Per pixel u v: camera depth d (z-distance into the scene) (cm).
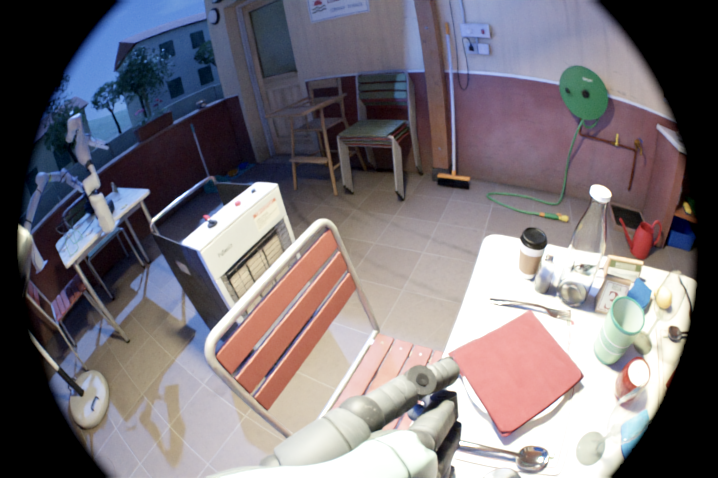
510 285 64.5
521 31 160.4
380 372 85.8
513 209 212.9
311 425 11.1
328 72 259.4
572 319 52.4
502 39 172.6
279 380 66.1
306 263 74.0
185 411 123.6
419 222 219.4
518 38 165.4
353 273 88.7
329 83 252.4
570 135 188.4
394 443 10.5
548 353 45.9
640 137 148.3
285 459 9.3
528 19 150.8
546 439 35.5
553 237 182.1
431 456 10.4
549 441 35.0
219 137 346.8
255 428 116.6
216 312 122.6
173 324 174.8
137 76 1009.7
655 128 133.7
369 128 227.0
